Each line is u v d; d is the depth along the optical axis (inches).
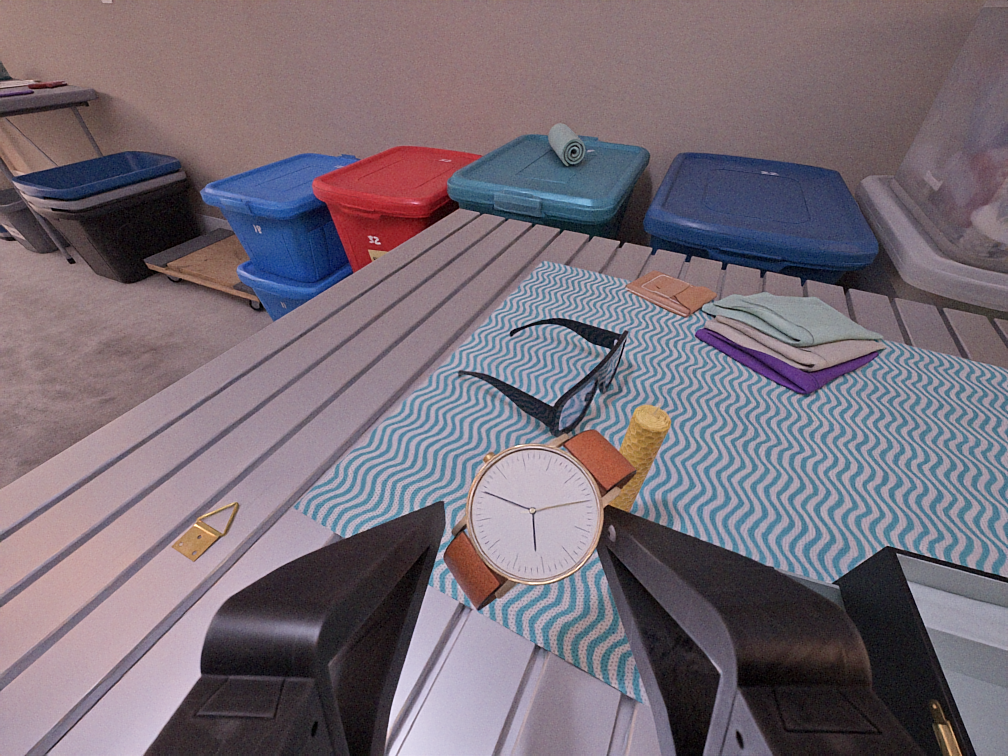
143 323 74.56
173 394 17.18
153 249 85.68
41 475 14.18
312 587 2.98
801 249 30.01
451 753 9.08
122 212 78.42
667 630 3.93
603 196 37.61
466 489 13.99
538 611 11.20
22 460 52.18
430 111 60.89
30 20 81.61
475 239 29.00
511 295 23.40
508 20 50.33
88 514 13.14
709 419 16.53
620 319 21.77
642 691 9.93
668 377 18.37
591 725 9.47
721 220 33.64
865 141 44.20
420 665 10.28
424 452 15.11
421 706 9.71
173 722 2.34
